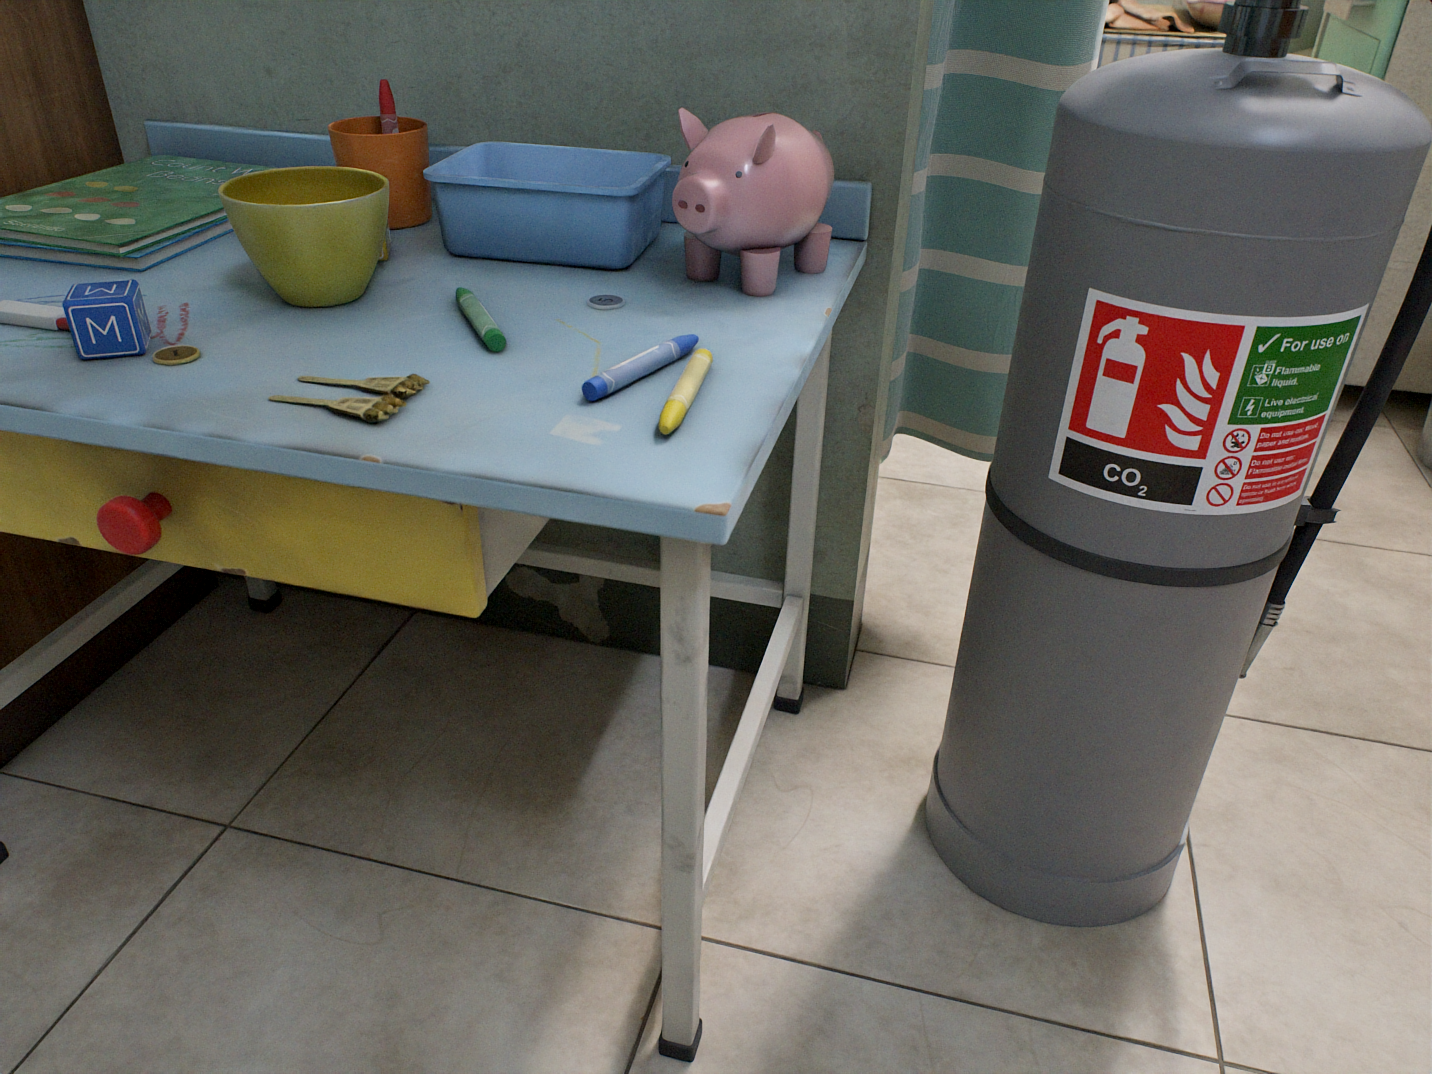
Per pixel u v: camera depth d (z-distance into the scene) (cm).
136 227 76.2
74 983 79.0
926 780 99.0
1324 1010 79.7
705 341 65.9
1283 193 56.0
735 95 83.3
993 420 110.6
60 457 59.4
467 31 86.1
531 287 73.6
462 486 51.0
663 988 71.5
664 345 61.8
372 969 80.6
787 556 97.4
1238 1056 76.4
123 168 90.6
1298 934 85.4
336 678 109.2
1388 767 102.1
